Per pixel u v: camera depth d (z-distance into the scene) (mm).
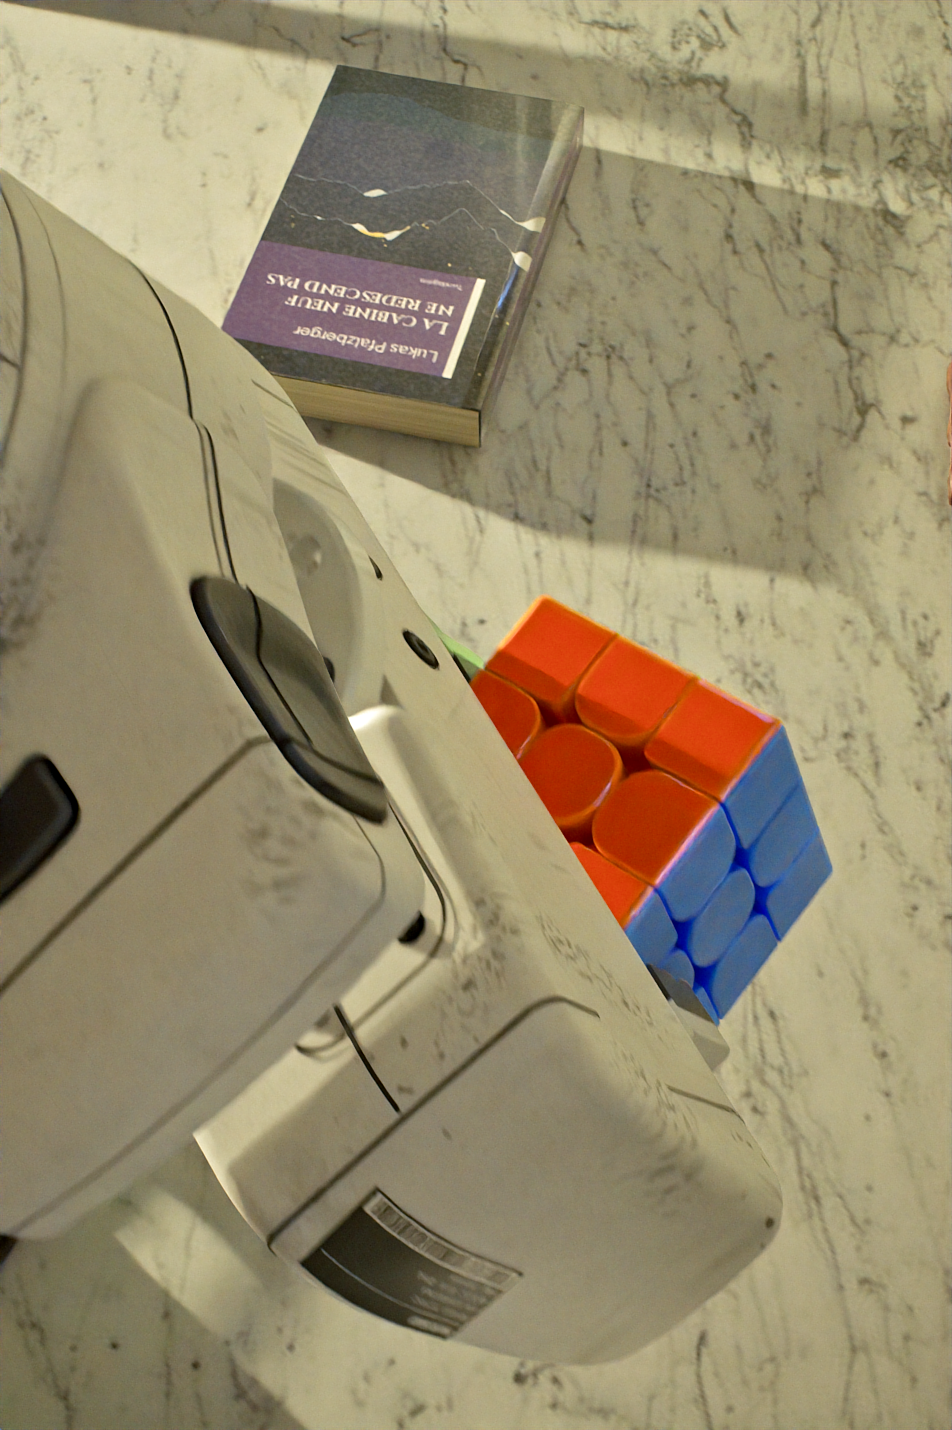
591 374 924
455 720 368
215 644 254
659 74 1028
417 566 869
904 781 811
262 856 245
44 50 1044
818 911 782
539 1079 286
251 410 294
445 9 1056
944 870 790
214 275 959
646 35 1044
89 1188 260
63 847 254
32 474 256
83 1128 253
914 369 924
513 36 1044
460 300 919
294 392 903
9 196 268
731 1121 333
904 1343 695
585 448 902
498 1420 684
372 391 891
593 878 398
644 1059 323
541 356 930
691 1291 324
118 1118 252
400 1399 688
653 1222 306
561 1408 685
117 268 284
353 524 404
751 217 975
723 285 952
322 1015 257
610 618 854
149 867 250
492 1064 286
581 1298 313
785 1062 750
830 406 913
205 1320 702
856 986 765
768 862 422
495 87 1024
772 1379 689
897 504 884
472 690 424
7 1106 254
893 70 1028
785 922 439
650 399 916
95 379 265
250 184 990
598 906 357
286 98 1022
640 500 886
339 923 247
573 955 331
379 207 950
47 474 258
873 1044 753
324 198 953
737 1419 683
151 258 965
